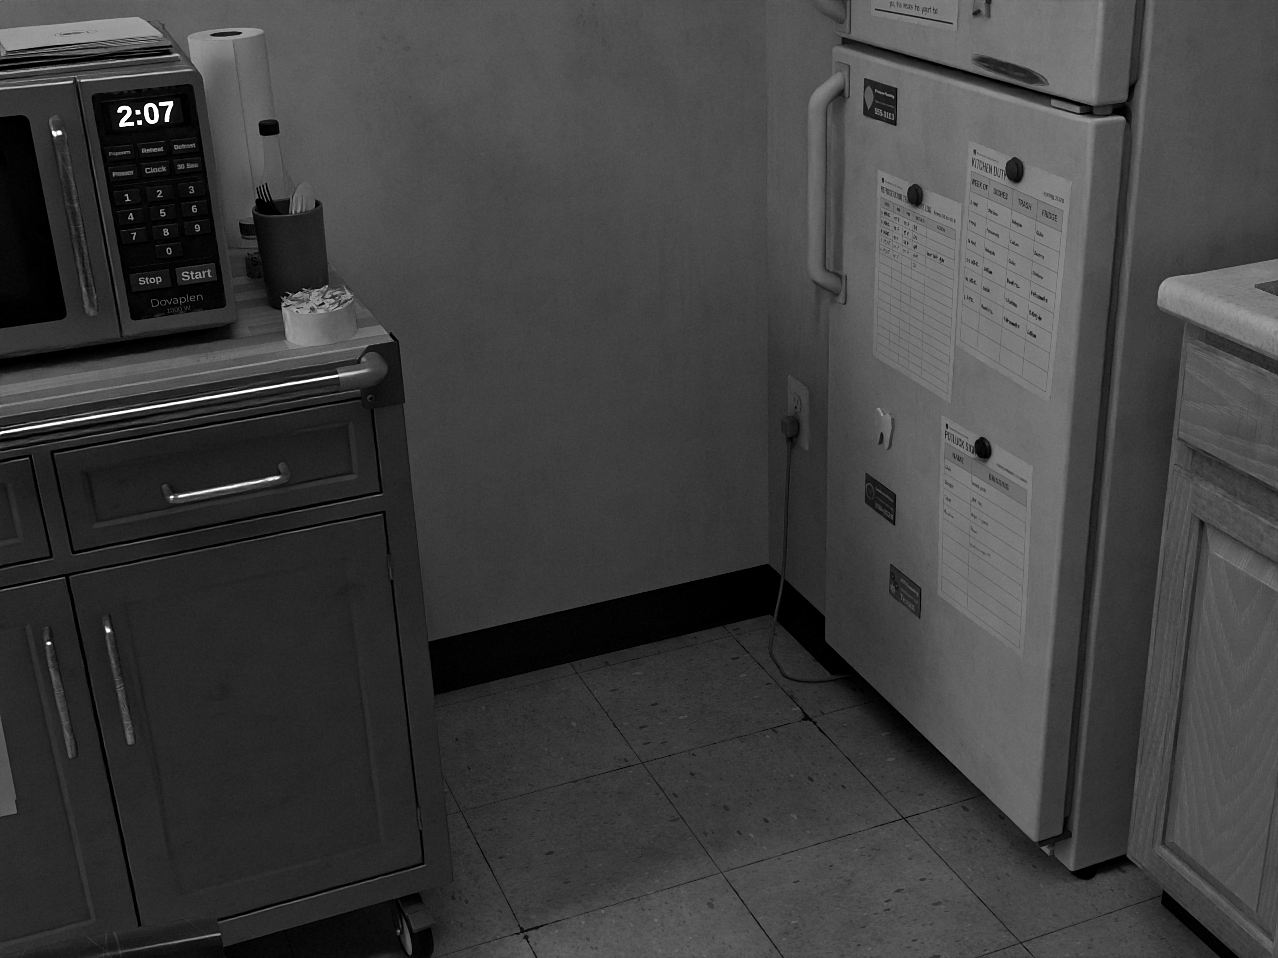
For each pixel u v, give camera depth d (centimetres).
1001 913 220.7
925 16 205.1
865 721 265.5
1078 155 181.3
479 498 268.3
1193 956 211.5
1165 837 204.2
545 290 258.7
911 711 245.3
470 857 236.5
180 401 168.9
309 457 181.9
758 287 273.6
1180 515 187.2
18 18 214.6
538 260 256.3
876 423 236.9
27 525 172.3
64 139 163.4
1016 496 206.5
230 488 175.6
